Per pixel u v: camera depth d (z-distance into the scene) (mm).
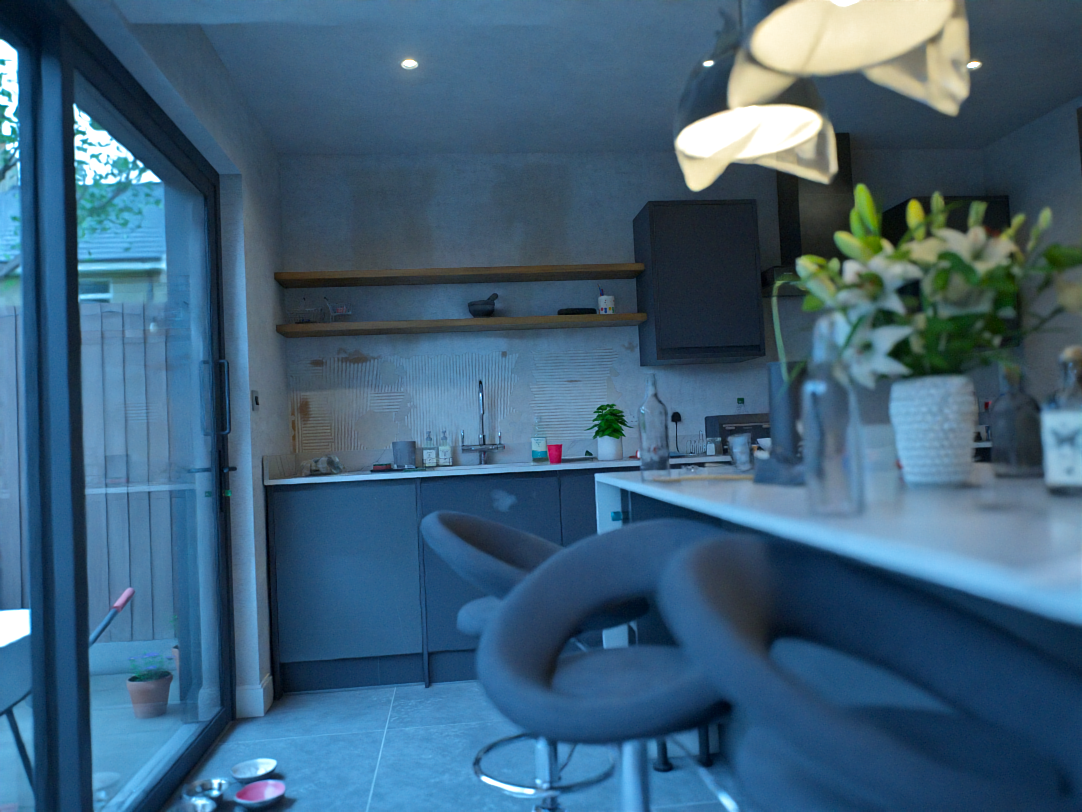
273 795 2411
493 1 2126
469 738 2839
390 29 2871
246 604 3205
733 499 1465
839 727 756
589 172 4224
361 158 4104
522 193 4183
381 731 2948
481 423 4029
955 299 1402
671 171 4270
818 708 774
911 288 4076
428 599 3457
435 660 3475
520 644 1421
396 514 3458
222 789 2425
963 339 1499
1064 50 3285
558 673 1422
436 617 3457
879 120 3970
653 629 2449
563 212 4201
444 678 3476
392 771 2584
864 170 4383
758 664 826
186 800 2437
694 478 1944
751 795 922
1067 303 1415
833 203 4082
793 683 807
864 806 822
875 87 3572
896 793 713
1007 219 4080
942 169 4431
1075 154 3806
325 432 4028
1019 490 1371
